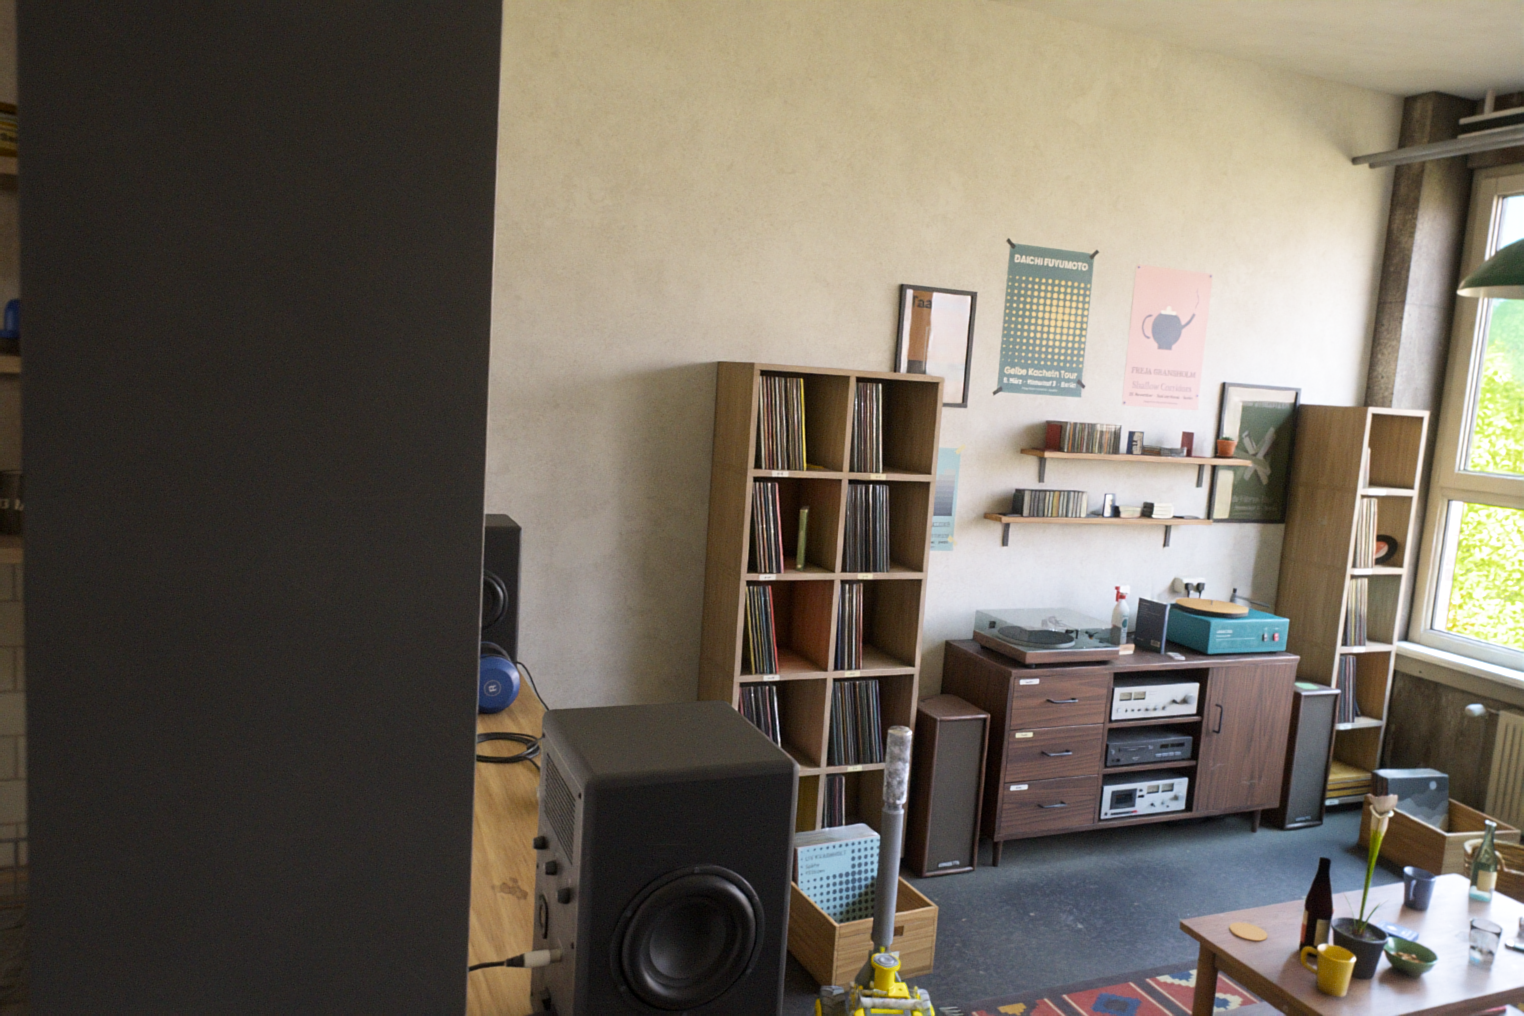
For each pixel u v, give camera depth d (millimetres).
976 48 4201
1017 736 4147
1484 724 4876
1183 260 4720
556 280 3715
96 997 433
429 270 444
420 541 457
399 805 469
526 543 3799
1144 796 4459
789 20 3903
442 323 448
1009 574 4596
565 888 828
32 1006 425
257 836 448
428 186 439
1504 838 4390
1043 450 4431
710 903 838
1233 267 4830
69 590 411
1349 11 4047
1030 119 4335
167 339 412
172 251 408
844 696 3969
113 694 421
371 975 474
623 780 796
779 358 4065
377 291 437
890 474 3897
